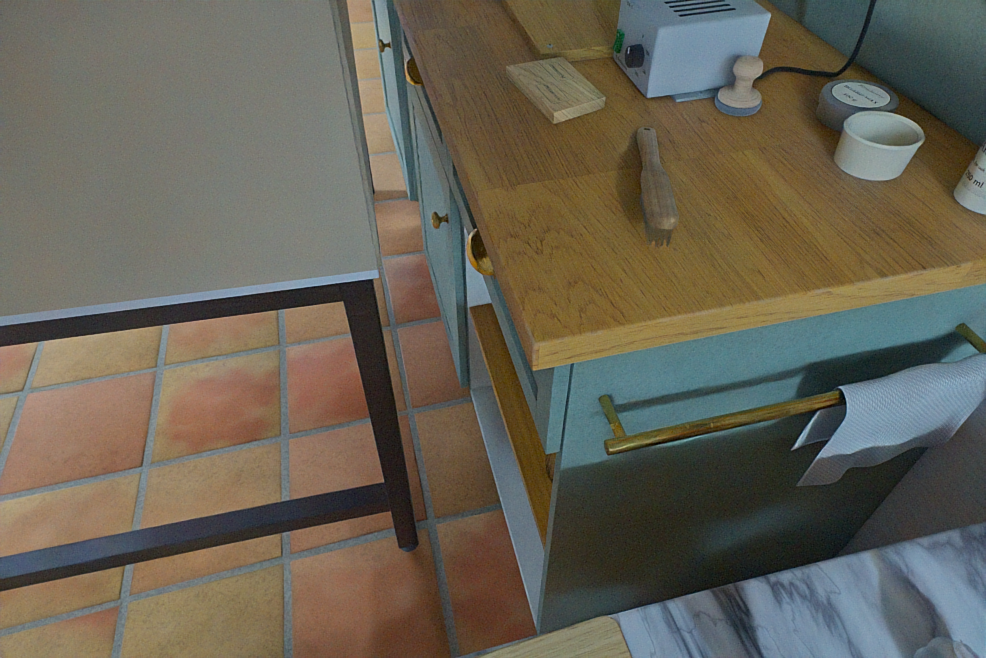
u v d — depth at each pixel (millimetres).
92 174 658
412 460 1547
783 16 1122
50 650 1269
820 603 587
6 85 588
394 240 2125
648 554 1050
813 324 709
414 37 1067
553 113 870
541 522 1025
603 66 998
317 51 617
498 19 1119
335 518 1237
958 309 759
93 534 1425
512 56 1021
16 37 564
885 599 591
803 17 1089
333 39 612
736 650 559
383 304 1916
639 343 638
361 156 707
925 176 790
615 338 623
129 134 637
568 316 626
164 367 1748
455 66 996
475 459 1550
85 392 1688
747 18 875
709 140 850
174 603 1324
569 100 891
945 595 595
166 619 1303
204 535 1187
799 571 608
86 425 1618
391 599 1326
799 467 959
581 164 811
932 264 680
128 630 1291
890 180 785
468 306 1361
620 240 707
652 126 875
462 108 908
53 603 1328
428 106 1255
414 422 1625
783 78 968
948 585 601
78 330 807
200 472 1527
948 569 611
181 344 1803
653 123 881
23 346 1796
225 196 702
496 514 1453
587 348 623
